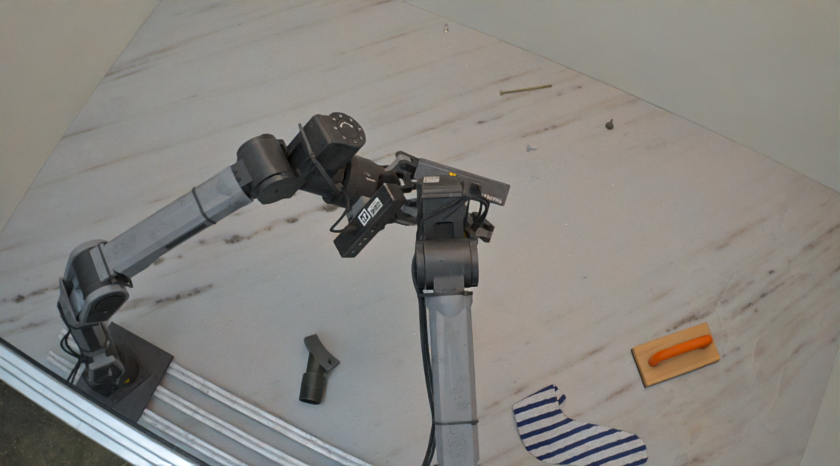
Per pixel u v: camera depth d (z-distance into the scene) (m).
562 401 1.428
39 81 1.484
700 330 1.462
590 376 1.455
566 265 1.532
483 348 1.476
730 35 1.364
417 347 1.477
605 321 1.492
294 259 1.539
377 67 1.690
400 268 1.532
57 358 1.446
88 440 2.134
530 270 1.529
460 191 1.015
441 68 1.689
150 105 1.663
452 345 0.970
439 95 1.665
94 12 1.554
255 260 1.538
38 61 1.454
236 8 1.751
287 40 1.717
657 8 1.400
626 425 1.421
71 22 1.497
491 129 1.636
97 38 1.605
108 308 1.088
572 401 1.439
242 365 1.465
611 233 1.555
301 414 1.433
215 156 1.618
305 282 1.523
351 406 1.439
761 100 1.471
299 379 1.456
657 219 1.565
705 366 1.458
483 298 1.510
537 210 1.573
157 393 1.425
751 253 1.538
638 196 1.583
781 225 1.559
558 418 1.415
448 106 1.656
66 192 1.593
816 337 1.473
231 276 1.527
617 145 1.623
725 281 1.518
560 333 1.485
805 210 1.571
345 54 1.703
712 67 1.464
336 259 1.539
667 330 1.484
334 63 1.695
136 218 1.571
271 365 1.466
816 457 1.319
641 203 1.577
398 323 1.494
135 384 1.419
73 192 1.592
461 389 0.962
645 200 1.580
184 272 1.530
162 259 1.540
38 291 1.515
